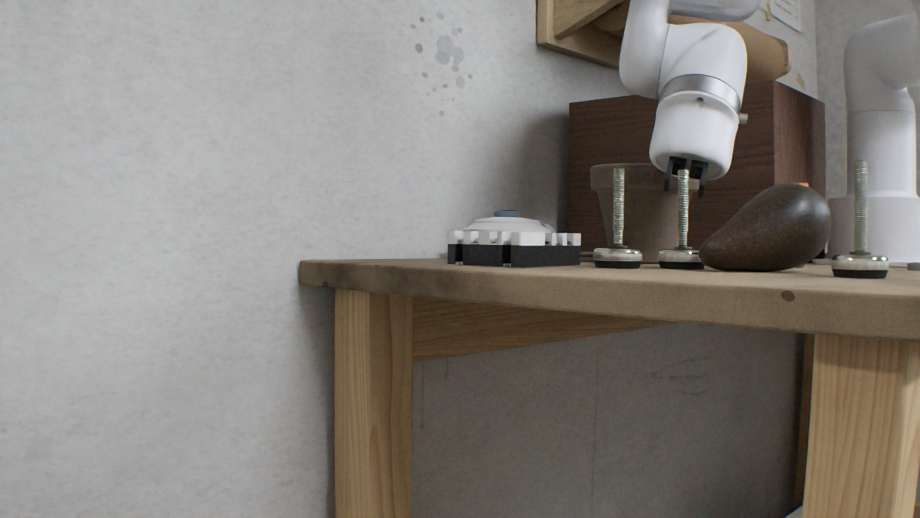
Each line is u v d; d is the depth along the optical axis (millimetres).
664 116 691
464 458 902
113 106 601
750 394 1469
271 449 717
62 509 575
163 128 634
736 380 1419
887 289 390
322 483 759
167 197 639
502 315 852
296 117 728
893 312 358
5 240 544
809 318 390
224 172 677
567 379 1039
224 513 681
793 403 1643
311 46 737
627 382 1145
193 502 659
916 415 402
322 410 758
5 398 544
